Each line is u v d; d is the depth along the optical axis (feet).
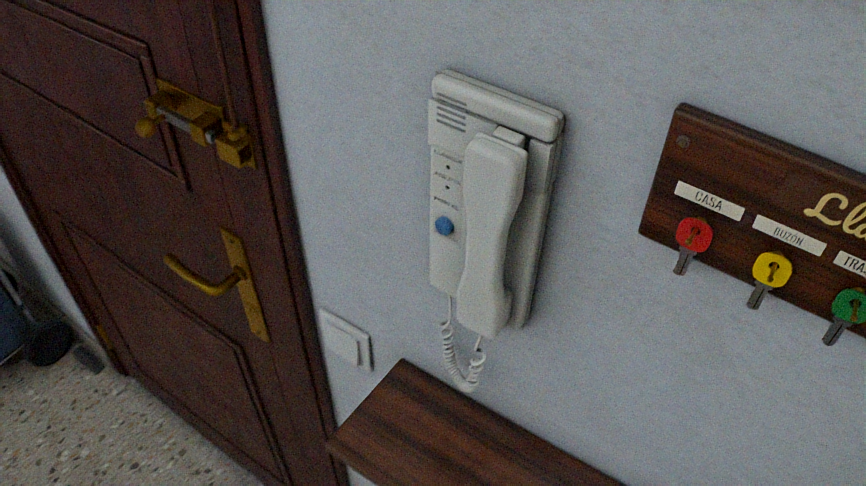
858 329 1.320
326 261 2.576
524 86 1.528
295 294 2.823
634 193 1.527
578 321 1.919
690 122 1.281
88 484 5.745
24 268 6.839
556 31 1.388
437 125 1.668
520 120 1.502
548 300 1.941
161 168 2.950
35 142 3.950
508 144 1.492
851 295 1.245
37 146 3.972
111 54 2.596
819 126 1.170
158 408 6.367
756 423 1.734
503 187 1.503
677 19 1.214
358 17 1.697
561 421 2.293
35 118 3.684
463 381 2.297
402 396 2.548
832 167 1.168
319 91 1.974
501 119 1.534
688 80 1.278
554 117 1.477
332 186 2.239
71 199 4.168
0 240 6.806
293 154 2.261
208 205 2.914
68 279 5.519
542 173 1.561
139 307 4.642
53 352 6.605
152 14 2.259
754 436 1.769
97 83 2.840
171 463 5.953
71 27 2.702
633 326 1.796
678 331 1.706
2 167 4.641
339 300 2.709
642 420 2.023
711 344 1.664
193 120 2.351
